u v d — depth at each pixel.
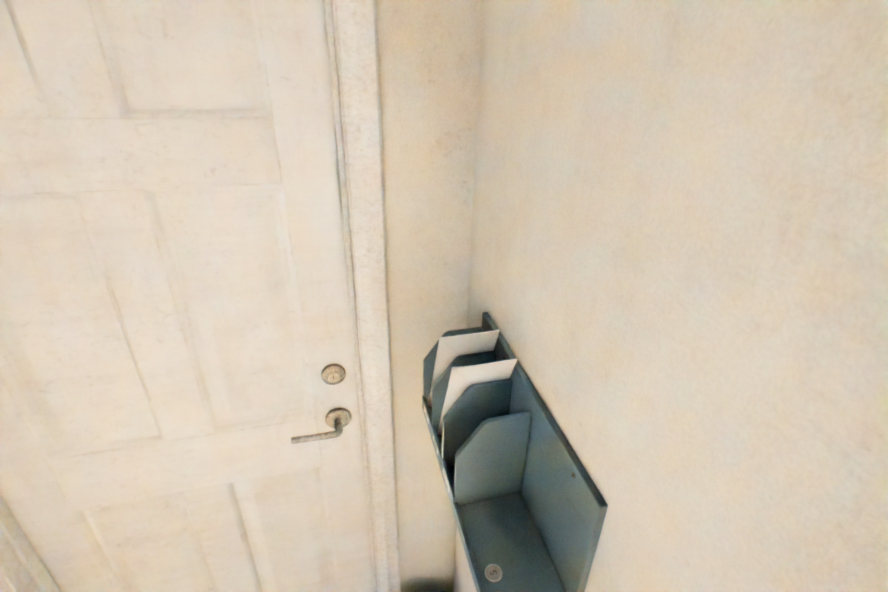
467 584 1.346
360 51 0.756
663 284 0.421
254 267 0.980
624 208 0.465
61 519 1.139
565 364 0.621
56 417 1.019
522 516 0.759
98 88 0.772
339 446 1.262
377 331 1.008
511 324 0.801
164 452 1.128
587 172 0.524
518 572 0.680
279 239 0.977
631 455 0.495
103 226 0.868
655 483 0.460
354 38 0.746
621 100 0.453
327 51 0.832
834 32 0.264
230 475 1.212
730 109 0.335
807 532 0.309
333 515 1.378
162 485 1.170
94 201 0.846
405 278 0.985
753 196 0.324
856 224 0.262
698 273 0.379
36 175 0.805
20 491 1.075
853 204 0.263
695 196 0.374
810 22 0.276
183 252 0.935
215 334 1.026
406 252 0.958
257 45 0.808
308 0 0.791
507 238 0.780
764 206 0.316
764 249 0.319
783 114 0.297
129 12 0.741
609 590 0.567
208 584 1.394
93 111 0.784
